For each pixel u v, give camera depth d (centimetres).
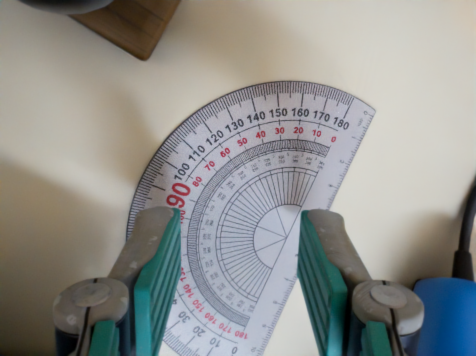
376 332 9.2
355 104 16.9
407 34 16.9
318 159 17.0
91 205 15.4
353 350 10.4
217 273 16.9
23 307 15.5
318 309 11.9
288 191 17.0
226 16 15.2
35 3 8.4
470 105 18.0
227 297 17.1
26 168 14.7
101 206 15.5
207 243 16.6
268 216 17.0
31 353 15.9
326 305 11.2
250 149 16.2
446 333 16.0
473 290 16.4
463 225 18.5
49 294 15.7
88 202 15.4
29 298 15.5
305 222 14.0
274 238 17.2
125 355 10.2
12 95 14.2
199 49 15.2
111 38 13.0
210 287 16.9
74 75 14.5
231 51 15.5
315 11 15.9
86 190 15.3
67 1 8.4
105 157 15.2
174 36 15.0
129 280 10.9
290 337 18.2
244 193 16.6
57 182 15.0
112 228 15.7
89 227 15.5
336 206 17.5
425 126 17.8
